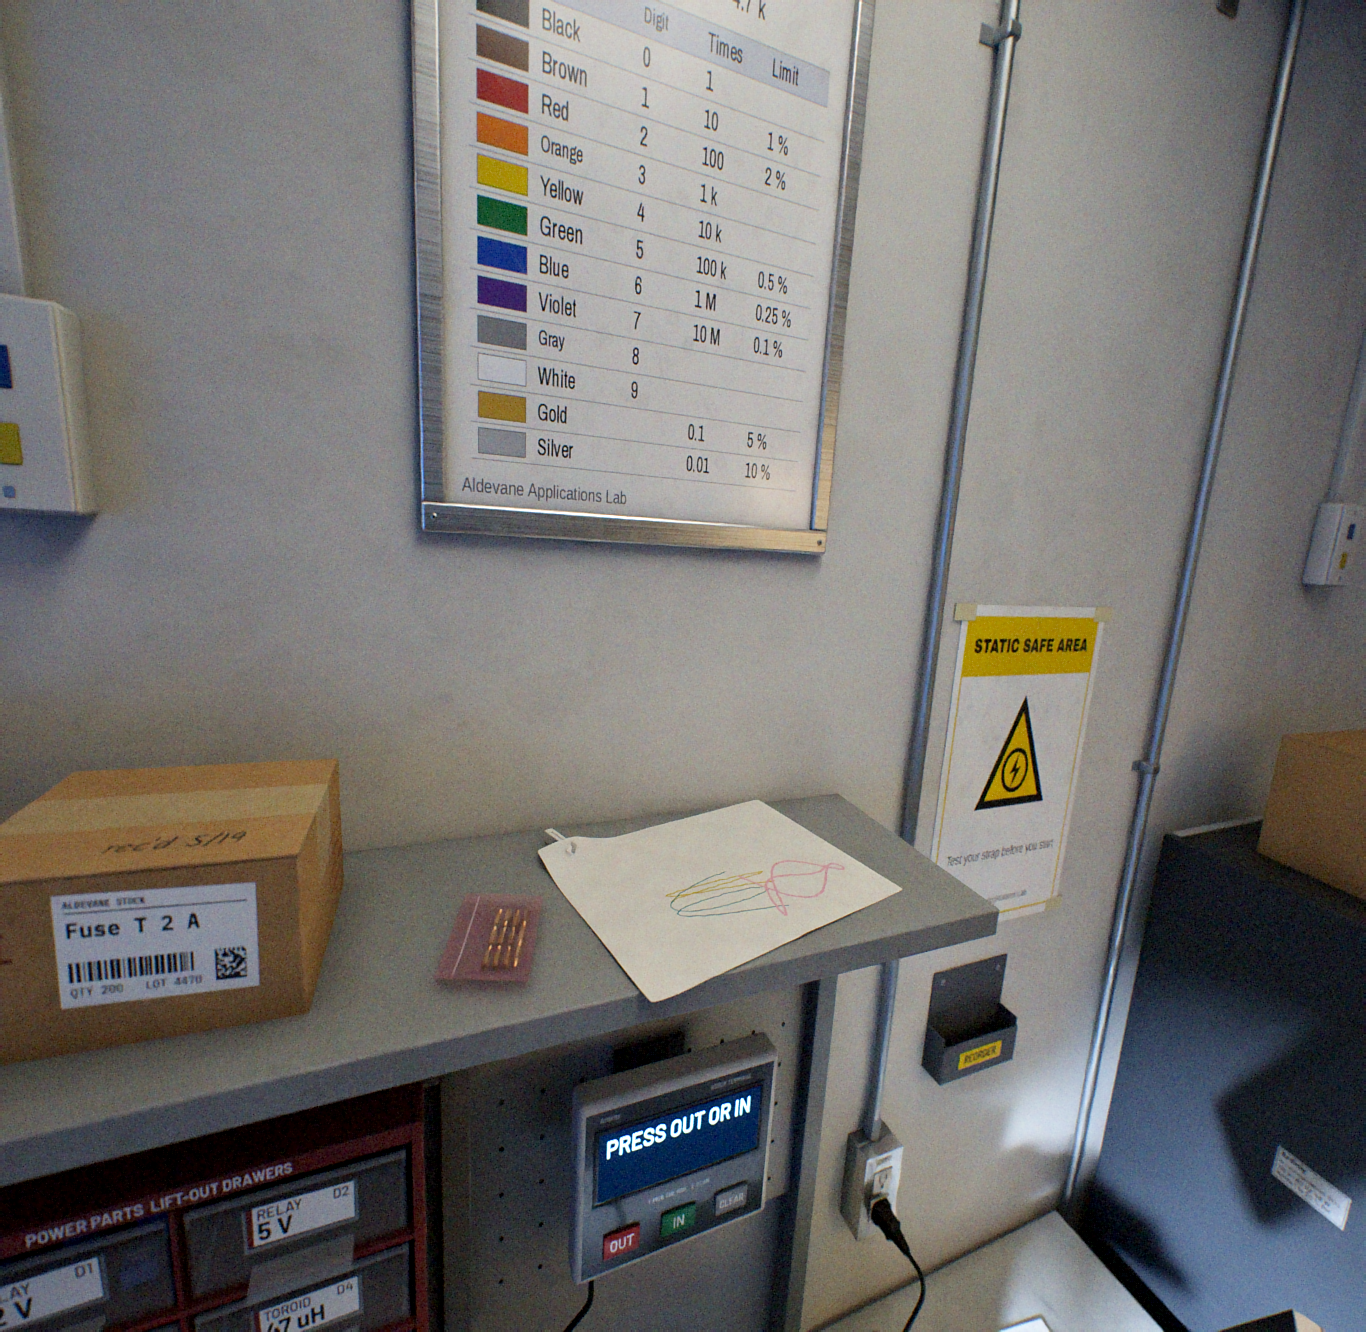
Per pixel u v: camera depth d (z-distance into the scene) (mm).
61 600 488
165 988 375
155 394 487
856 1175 935
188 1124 348
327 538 548
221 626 531
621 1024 446
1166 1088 1070
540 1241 735
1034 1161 1165
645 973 463
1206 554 1028
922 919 557
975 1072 982
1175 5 797
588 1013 434
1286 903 916
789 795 793
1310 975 893
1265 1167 946
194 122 467
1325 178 970
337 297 520
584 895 551
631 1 558
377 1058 382
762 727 758
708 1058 665
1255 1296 960
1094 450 887
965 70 701
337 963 451
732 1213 699
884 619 799
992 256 761
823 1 623
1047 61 740
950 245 735
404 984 437
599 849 619
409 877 558
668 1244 670
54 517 477
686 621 694
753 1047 683
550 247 570
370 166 512
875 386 731
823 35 629
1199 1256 1029
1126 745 1040
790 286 664
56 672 495
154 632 514
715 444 665
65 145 443
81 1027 365
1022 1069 1096
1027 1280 1084
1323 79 927
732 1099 666
